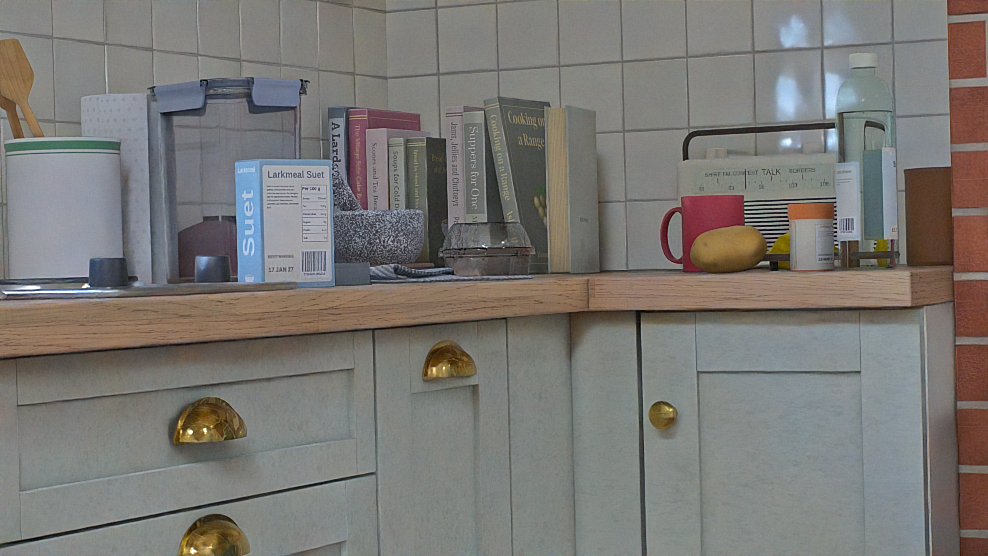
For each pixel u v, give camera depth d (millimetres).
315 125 3232
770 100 3138
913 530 2464
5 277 2607
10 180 2429
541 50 3302
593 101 3265
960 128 2555
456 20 3367
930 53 3030
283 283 2065
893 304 2427
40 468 1774
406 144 3174
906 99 3047
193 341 1884
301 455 2109
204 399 1963
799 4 3115
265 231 2185
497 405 2478
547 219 2962
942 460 2522
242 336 1949
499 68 3335
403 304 2206
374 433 2233
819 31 3102
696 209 2783
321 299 2067
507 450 2498
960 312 2560
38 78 2667
